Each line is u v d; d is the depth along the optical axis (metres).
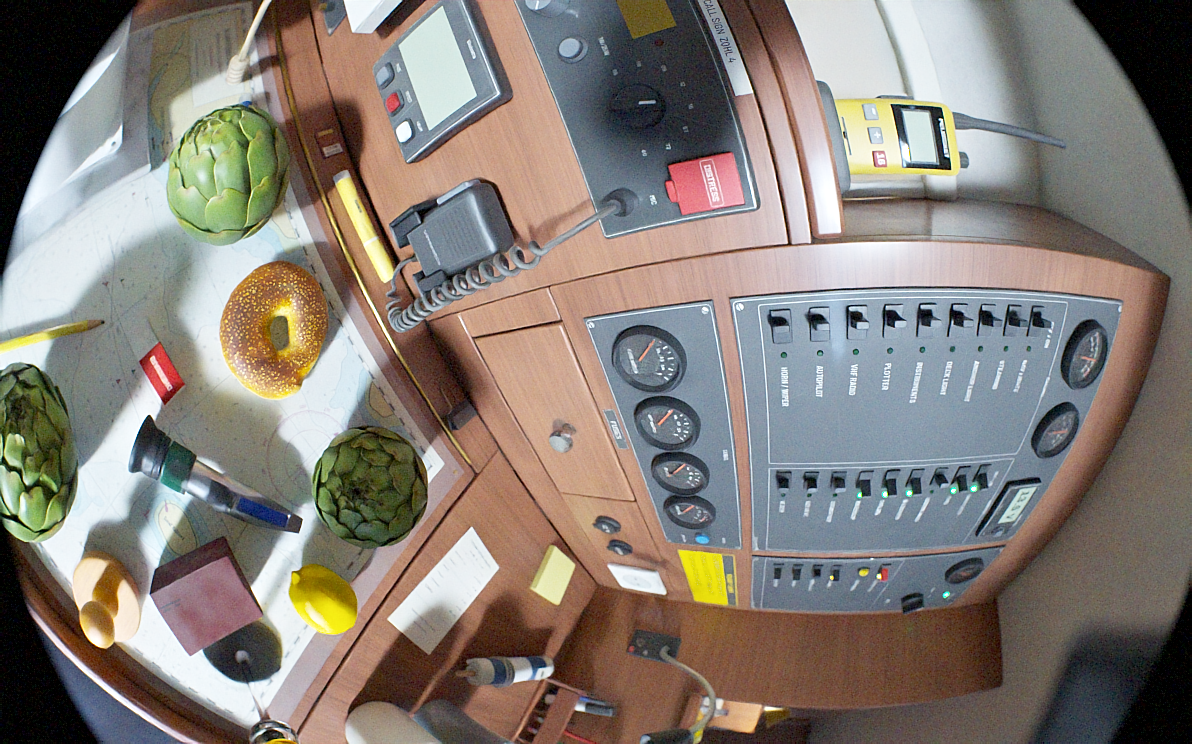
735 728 1.206
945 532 0.240
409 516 0.209
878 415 0.211
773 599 0.435
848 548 0.309
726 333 0.228
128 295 0.071
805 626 0.429
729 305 0.215
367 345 0.276
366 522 0.187
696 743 0.918
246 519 0.146
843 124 0.154
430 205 0.217
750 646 0.440
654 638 0.496
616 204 0.163
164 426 0.107
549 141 0.184
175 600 0.071
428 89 0.159
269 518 0.166
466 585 0.358
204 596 0.093
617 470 0.367
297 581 0.169
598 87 0.139
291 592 0.164
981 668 0.201
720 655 0.445
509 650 0.404
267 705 0.118
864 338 0.183
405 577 0.291
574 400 0.324
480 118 0.184
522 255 0.187
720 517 0.350
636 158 0.160
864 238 0.156
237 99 0.102
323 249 0.226
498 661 0.350
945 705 0.272
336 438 0.197
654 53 0.118
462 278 0.211
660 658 0.463
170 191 0.063
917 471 0.217
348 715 0.184
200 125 0.060
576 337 0.278
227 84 0.084
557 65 0.134
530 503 0.476
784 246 0.178
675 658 0.460
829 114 0.142
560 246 0.232
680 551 0.430
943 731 0.227
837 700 0.306
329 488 0.174
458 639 0.334
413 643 0.280
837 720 0.961
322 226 0.221
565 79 0.139
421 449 0.327
